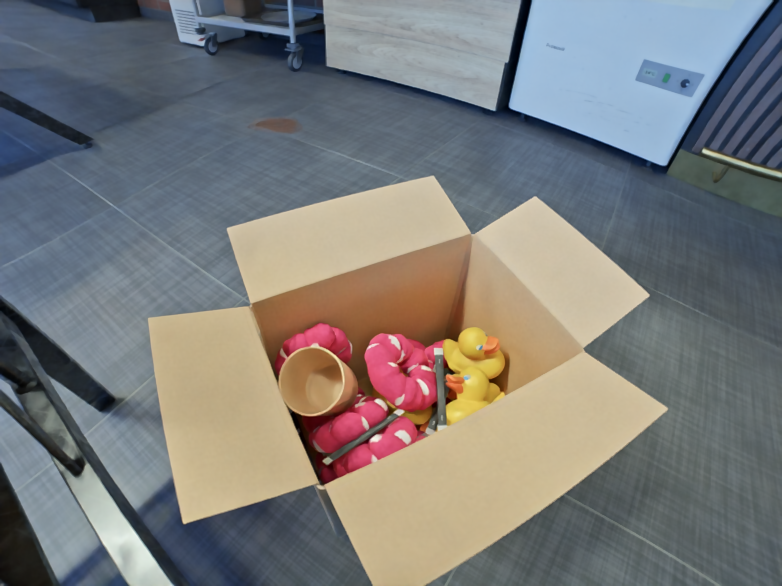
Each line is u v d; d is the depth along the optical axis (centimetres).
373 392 57.6
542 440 32.8
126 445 57.2
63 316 73.8
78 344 69.5
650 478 58.0
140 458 56.1
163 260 87.0
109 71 187.3
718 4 95.4
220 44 225.1
